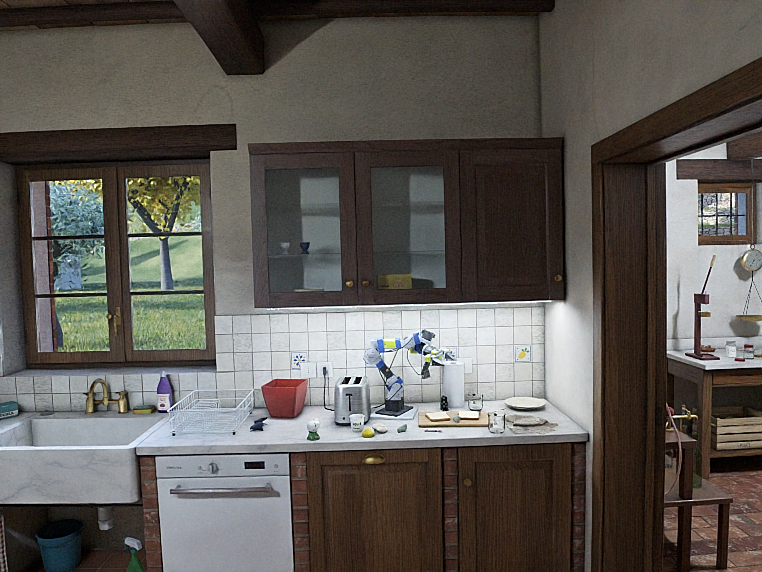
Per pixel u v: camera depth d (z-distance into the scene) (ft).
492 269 8.556
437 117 9.538
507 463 7.859
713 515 11.080
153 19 9.177
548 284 8.589
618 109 6.599
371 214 8.484
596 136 7.274
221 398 9.657
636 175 7.081
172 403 9.644
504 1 8.622
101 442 9.160
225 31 7.663
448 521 7.912
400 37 9.458
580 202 7.913
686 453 8.981
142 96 9.410
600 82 7.078
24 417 9.232
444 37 9.474
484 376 9.740
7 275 9.772
